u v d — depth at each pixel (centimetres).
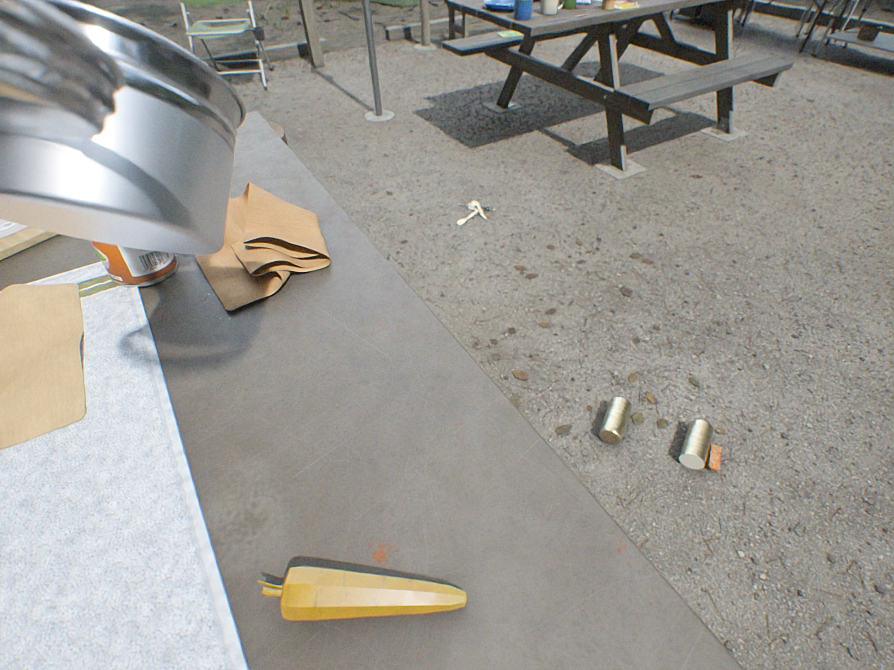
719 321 183.6
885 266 207.2
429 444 39.6
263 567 32.9
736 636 110.3
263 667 28.8
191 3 352.8
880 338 176.7
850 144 293.4
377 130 318.0
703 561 122.1
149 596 31.3
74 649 29.3
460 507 35.7
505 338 179.4
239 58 414.2
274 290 53.2
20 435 39.8
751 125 314.5
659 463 141.8
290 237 57.7
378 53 443.5
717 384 162.5
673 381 163.7
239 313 51.4
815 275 203.4
